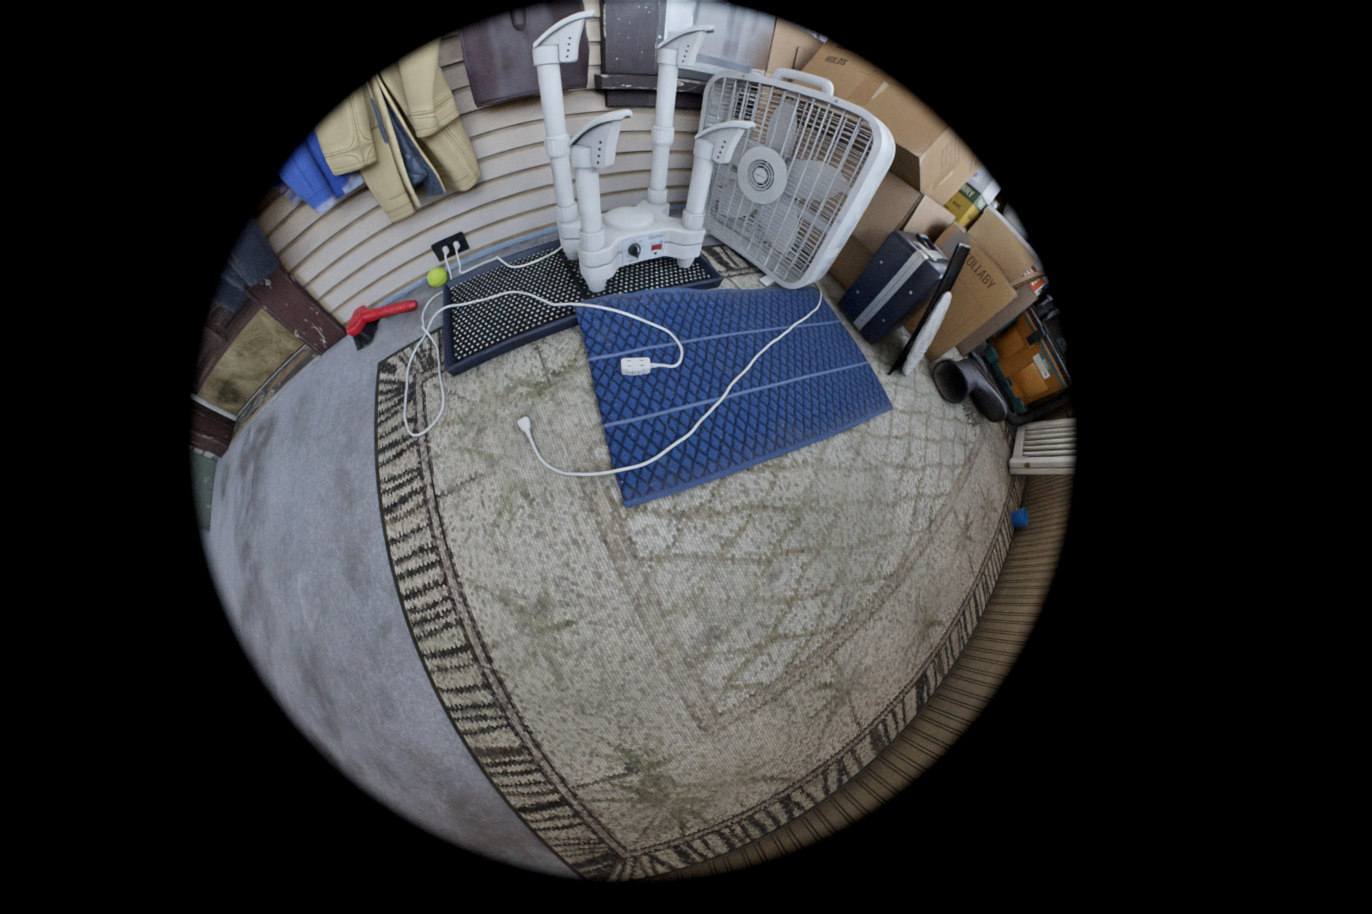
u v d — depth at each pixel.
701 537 0.436
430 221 0.515
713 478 0.464
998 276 0.269
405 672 0.313
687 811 0.223
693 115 0.487
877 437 0.513
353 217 0.356
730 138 0.297
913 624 0.349
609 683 0.344
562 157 0.376
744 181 0.511
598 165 0.303
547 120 0.294
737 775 0.258
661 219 0.541
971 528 0.421
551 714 0.314
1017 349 0.463
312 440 0.472
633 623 0.384
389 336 0.594
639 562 0.420
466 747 0.262
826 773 0.230
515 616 0.378
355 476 0.448
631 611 0.391
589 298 0.605
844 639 0.358
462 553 0.410
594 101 0.393
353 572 0.372
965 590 0.357
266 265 0.201
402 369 0.544
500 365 0.546
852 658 0.340
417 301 0.642
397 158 0.269
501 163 0.473
